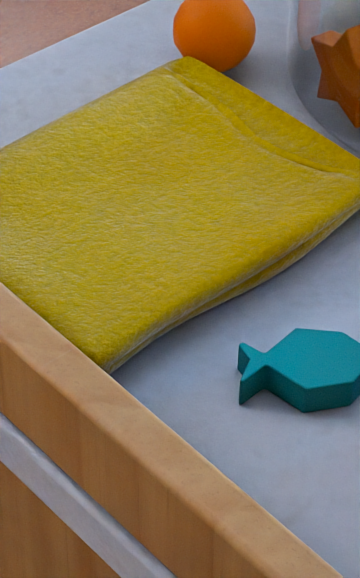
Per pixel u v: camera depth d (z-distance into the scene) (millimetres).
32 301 388
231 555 315
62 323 382
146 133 447
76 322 383
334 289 414
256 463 367
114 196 424
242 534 313
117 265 401
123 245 407
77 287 394
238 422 377
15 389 363
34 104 475
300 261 422
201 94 460
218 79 467
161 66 468
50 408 352
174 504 325
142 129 448
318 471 366
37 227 413
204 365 391
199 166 437
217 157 440
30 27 1962
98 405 340
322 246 427
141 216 418
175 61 471
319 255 424
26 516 423
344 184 426
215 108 455
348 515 356
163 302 388
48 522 412
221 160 439
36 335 356
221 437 373
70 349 352
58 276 396
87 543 366
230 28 471
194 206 422
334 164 437
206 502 320
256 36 505
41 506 411
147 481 330
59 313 385
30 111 472
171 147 443
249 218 417
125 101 454
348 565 345
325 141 443
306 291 413
